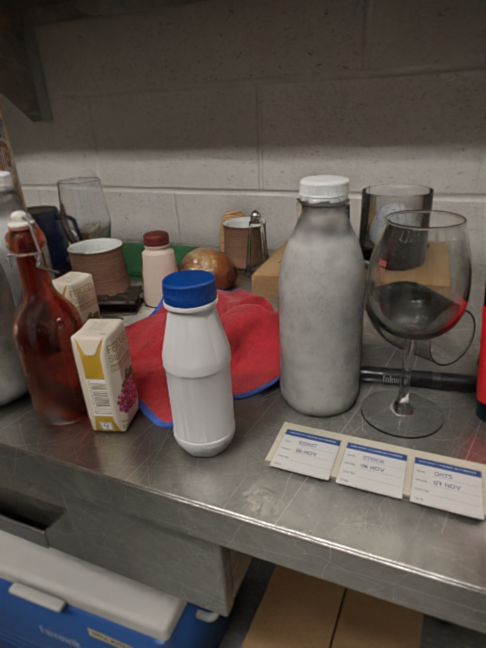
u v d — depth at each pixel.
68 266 0.914
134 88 0.942
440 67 0.731
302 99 0.829
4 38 0.943
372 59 0.762
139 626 0.785
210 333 0.353
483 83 0.719
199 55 0.865
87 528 0.494
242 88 0.861
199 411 0.372
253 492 0.364
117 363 0.408
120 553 0.489
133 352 0.567
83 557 0.526
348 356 0.414
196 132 0.931
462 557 0.305
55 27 0.952
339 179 0.370
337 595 0.929
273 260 0.774
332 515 0.341
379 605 0.907
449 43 0.714
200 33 0.848
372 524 0.332
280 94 0.840
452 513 0.337
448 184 0.797
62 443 0.429
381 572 0.313
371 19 0.739
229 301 0.657
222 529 0.360
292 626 0.879
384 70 0.762
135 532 0.460
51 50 0.977
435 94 0.749
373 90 0.780
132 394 0.444
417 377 0.475
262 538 0.346
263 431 0.430
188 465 0.395
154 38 0.884
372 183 0.844
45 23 0.953
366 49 0.759
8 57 0.956
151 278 0.688
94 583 0.844
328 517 0.339
